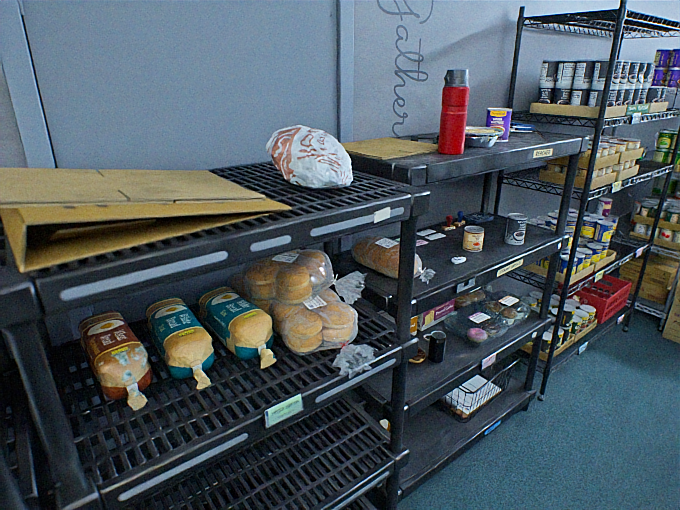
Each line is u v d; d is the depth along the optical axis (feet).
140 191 2.760
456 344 6.095
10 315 1.946
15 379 3.431
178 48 3.805
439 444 6.186
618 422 7.085
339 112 5.007
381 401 5.041
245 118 4.378
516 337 6.239
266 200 3.067
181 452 2.773
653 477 6.085
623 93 6.242
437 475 6.194
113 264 2.161
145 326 4.262
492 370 7.725
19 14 3.048
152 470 2.662
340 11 4.600
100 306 4.069
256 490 4.066
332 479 4.251
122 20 3.487
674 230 9.056
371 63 5.127
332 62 4.784
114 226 2.322
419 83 5.683
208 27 3.902
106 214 2.246
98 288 2.147
